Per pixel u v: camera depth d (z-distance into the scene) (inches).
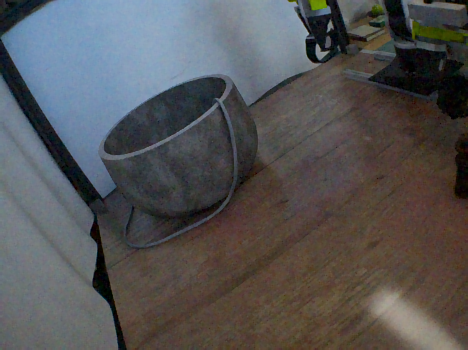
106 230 29.27
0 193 14.97
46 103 28.94
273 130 31.49
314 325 14.72
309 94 34.54
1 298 10.85
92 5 27.43
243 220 23.21
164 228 26.09
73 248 23.71
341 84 33.54
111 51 29.81
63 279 16.92
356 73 32.44
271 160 27.68
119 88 31.42
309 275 17.32
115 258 25.37
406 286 14.05
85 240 26.13
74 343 14.11
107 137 27.32
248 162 24.89
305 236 19.73
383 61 34.13
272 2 35.75
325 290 16.11
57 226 22.94
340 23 37.91
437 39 17.23
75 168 30.74
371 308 14.06
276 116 33.49
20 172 21.04
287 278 17.78
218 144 22.44
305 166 25.19
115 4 28.56
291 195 23.25
